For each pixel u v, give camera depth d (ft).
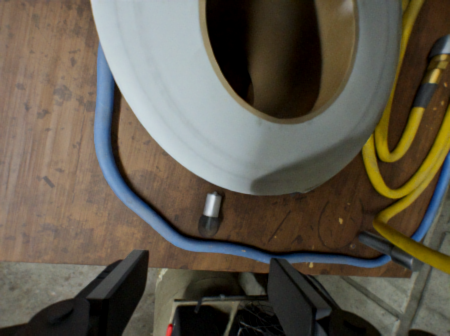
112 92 0.469
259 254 0.683
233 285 1.640
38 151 0.461
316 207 0.785
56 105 0.458
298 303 0.210
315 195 0.773
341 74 0.305
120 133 0.511
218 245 0.626
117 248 0.556
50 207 0.487
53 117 0.460
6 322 2.985
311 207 0.776
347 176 0.815
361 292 1.406
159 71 0.211
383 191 0.850
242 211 0.673
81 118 0.478
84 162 0.495
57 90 0.454
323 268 0.858
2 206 0.455
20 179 0.458
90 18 0.453
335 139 0.309
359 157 0.821
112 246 0.550
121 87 0.205
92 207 0.518
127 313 0.222
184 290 1.511
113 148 0.512
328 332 0.171
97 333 0.166
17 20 0.413
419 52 0.839
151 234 0.581
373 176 0.821
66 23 0.440
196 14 0.212
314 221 0.794
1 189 0.449
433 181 1.035
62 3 0.433
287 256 0.739
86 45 0.459
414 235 1.030
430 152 0.961
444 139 0.939
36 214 0.479
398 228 0.998
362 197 0.868
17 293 2.972
